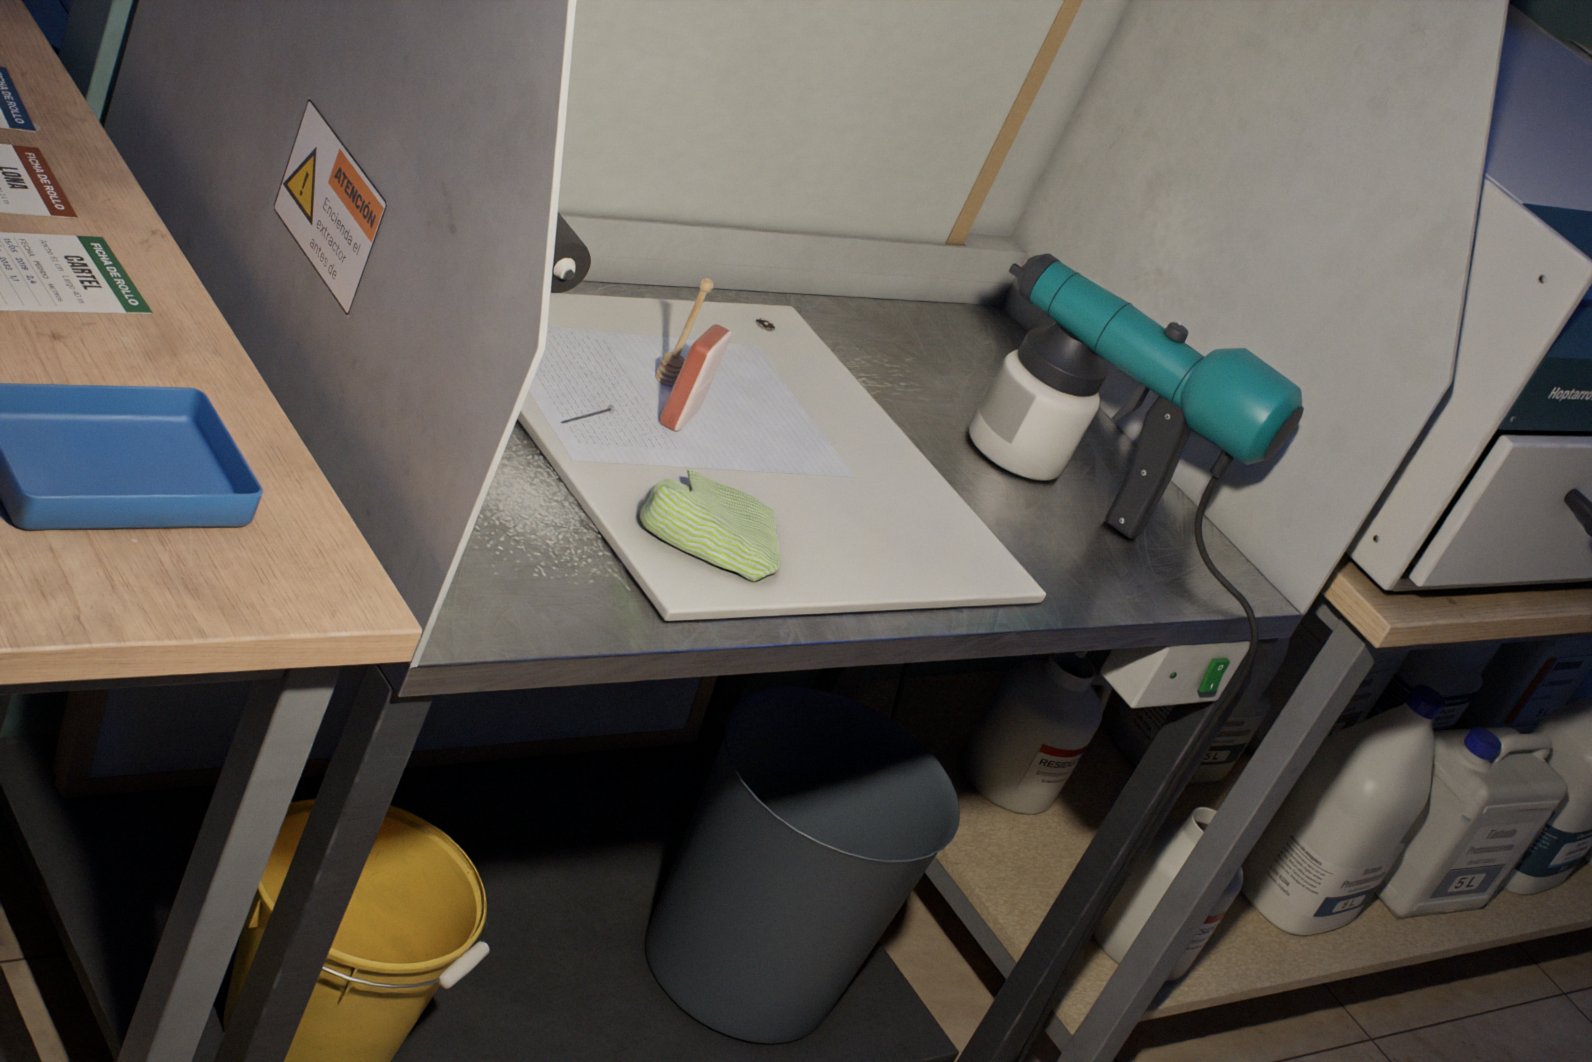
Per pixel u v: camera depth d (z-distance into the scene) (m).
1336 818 3.016
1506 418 2.323
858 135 2.427
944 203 2.558
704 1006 2.581
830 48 2.332
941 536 2.198
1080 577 2.266
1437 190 2.251
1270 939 3.080
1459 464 2.347
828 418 2.296
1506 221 2.300
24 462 1.626
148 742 2.513
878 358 2.472
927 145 2.488
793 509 2.131
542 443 2.060
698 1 2.211
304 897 1.887
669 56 2.235
